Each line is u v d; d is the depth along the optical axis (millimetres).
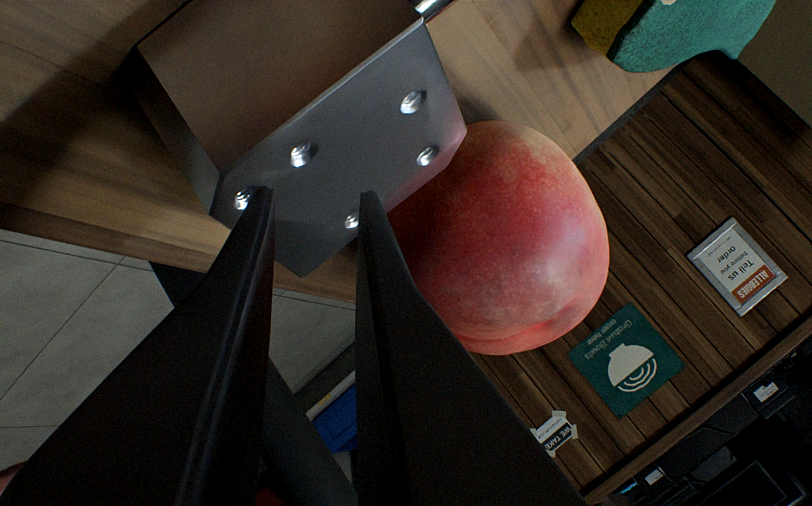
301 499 548
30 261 1260
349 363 2589
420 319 97
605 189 2245
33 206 173
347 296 335
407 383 87
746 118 2068
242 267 103
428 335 94
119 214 196
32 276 1294
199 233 226
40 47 140
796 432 6723
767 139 2034
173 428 77
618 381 2142
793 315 1959
